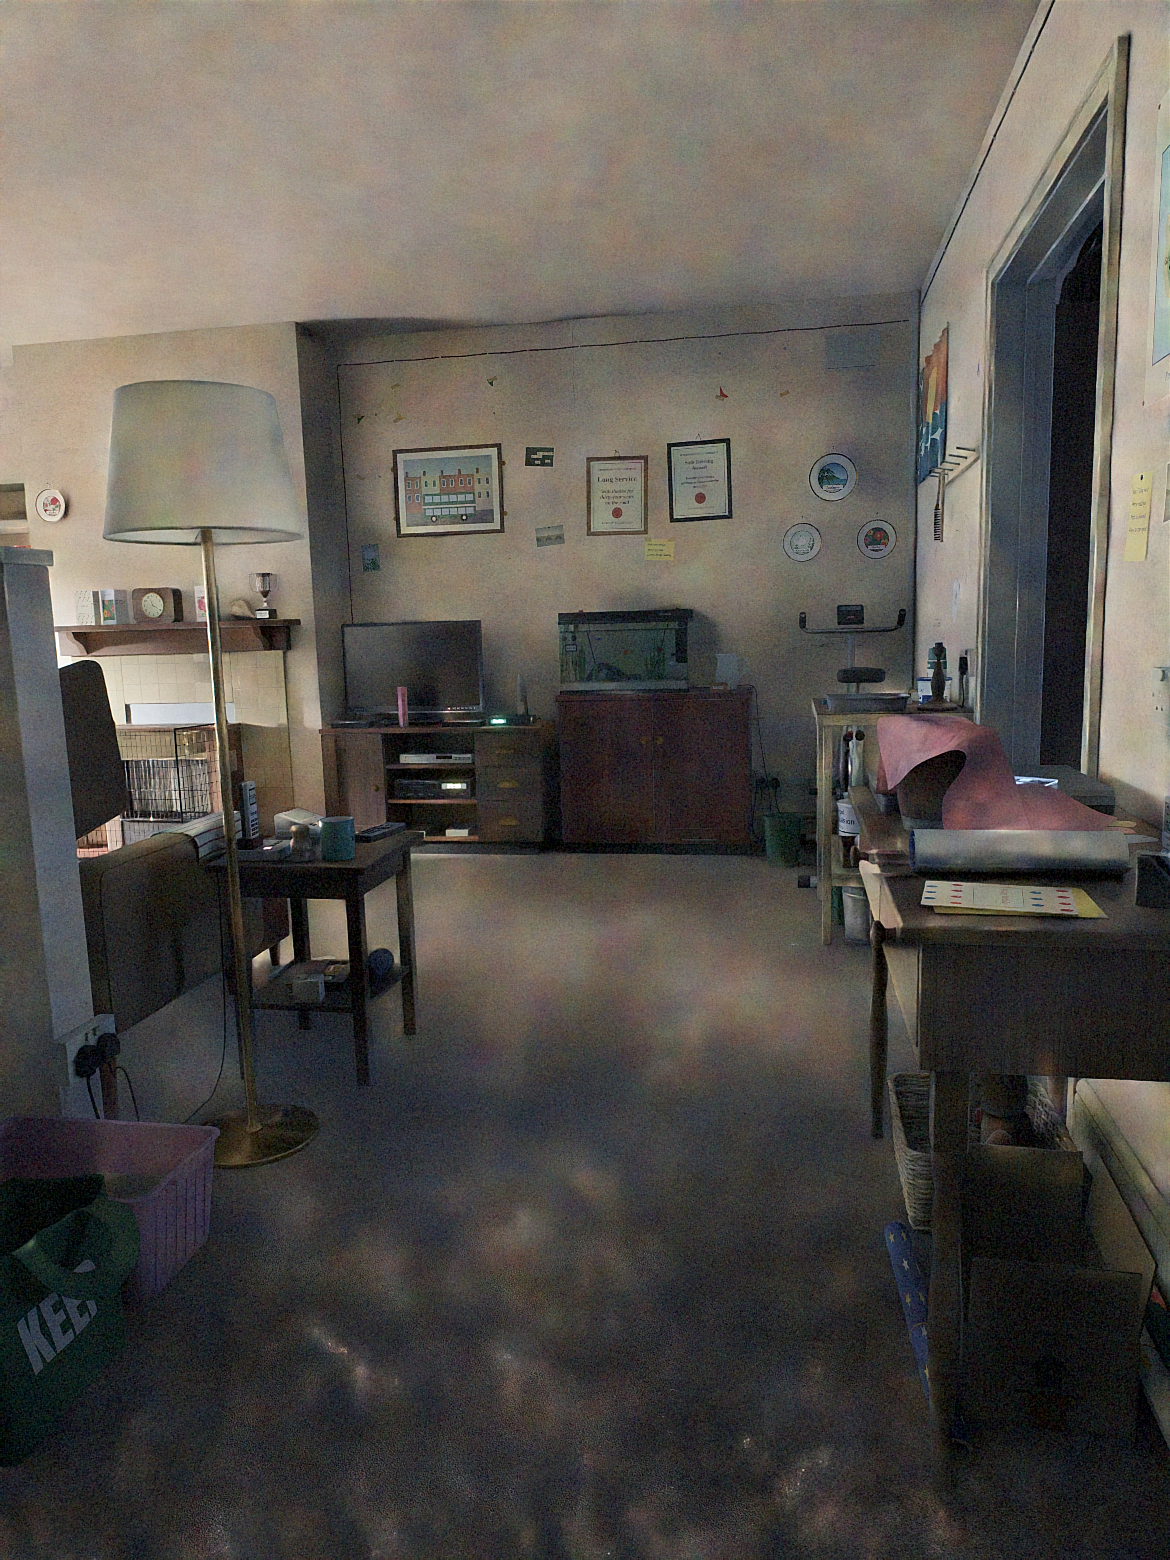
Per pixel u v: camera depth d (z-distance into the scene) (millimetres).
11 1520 1322
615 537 5179
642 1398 1499
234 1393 1532
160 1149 1941
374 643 5249
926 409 4523
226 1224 1972
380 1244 1894
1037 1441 1401
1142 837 1610
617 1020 2928
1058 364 3225
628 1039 2793
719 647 5166
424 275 4370
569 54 2708
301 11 2486
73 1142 1974
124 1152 1955
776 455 4984
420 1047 2779
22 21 2494
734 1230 1905
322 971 2730
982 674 3233
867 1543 1254
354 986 2513
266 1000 2599
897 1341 1602
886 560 4965
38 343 5204
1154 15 1754
